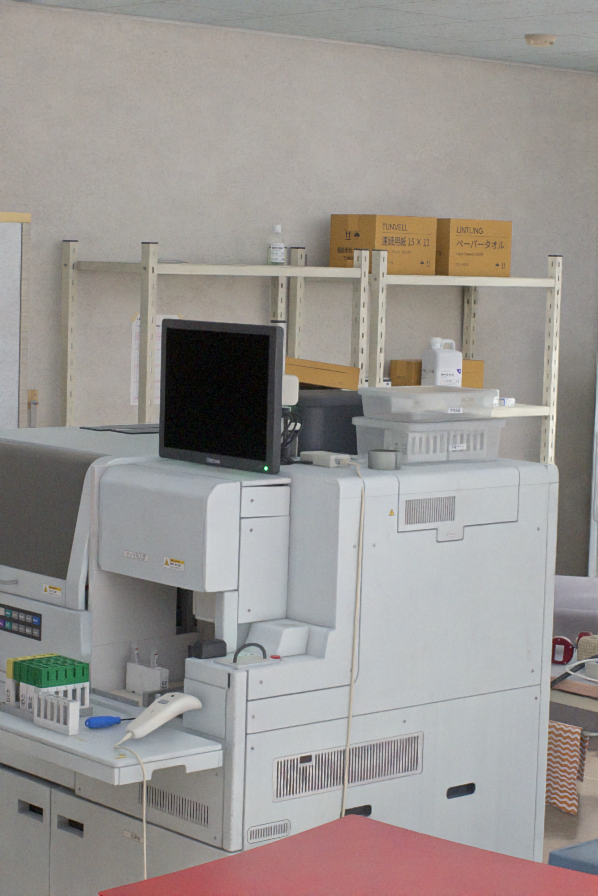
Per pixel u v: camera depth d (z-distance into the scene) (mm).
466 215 7800
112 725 4234
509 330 8012
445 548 4467
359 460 4642
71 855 4554
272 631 4282
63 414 6596
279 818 4217
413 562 4406
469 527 4511
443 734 4515
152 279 6245
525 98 7956
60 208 6587
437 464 4605
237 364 4366
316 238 7314
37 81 6486
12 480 5213
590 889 3571
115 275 6753
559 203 8137
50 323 6601
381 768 4406
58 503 5312
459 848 3803
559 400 8240
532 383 8126
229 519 4255
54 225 6578
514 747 4672
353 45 7344
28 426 6581
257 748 4161
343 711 4309
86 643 4508
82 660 4505
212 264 6579
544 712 4730
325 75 7274
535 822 4745
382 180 7499
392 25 6773
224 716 4138
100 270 6469
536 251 8074
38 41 6475
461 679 4537
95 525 4496
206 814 4193
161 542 4333
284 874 3613
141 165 6782
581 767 4866
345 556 4274
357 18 6601
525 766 4703
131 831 4385
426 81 7600
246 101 7049
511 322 8015
